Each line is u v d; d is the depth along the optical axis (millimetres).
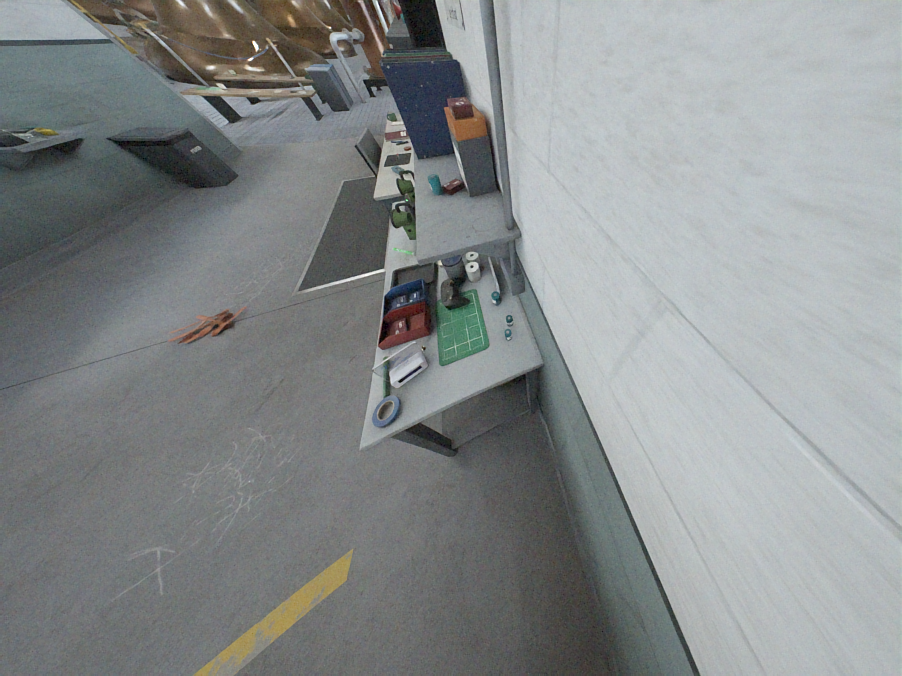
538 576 1074
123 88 3190
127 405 1624
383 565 1118
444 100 856
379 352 865
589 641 1008
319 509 1233
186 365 1739
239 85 5768
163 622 1141
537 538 1124
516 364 815
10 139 2366
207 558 1207
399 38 1290
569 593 1054
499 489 1212
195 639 1106
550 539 1122
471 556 1107
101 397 1671
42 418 1639
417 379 797
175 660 1093
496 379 785
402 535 1155
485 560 1100
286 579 1138
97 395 1681
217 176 3275
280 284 2152
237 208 2980
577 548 1109
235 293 2111
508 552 1107
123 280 2274
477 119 611
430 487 1232
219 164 3350
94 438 1541
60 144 2616
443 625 1034
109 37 3317
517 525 1146
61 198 2541
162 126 3324
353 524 1191
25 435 1597
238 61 6663
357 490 1253
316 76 5288
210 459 1405
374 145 2442
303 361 1680
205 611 1135
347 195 3150
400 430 723
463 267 1065
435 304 991
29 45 2815
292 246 2489
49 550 1311
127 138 2892
